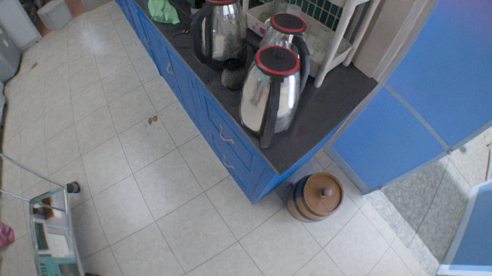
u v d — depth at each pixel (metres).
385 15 0.525
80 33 2.613
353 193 1.223
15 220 1.077
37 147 1.506
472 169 1.119
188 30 0.905
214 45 0.663
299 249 1.053
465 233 0.752
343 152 1.246
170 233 1.147
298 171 1.357
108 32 2.519
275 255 1.046
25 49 2.587
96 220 1.172
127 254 1.052
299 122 0.612
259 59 0.440
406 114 0.720
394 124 0.802
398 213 1.080
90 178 1.356
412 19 0.456
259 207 1.233
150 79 1.925
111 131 1.600
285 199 1.251
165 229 1.162
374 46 0.624
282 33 0.518
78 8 3.243
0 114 1.623
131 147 1.511
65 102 1.816
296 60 0.436
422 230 0.958
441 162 1.237
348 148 1.185
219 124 0.913
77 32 2.647
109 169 1.403
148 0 1.160
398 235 0.987
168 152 1.483
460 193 1.030
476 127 0.416
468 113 0.438
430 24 0.468
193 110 1.340
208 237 1.133
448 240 0.844
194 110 1.305
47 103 1.825
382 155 0.943
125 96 1.816
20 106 1.828
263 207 1.231
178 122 1.632
